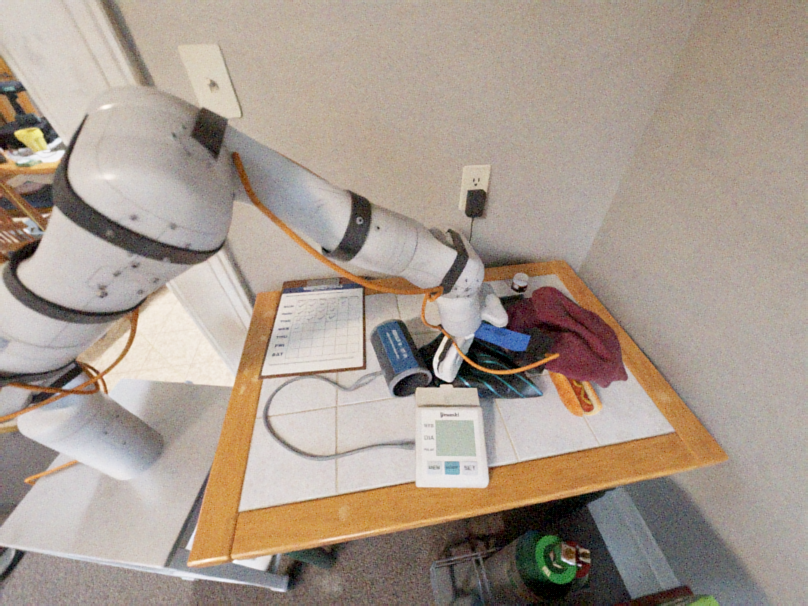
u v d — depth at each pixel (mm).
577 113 699
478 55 594
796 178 492
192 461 578
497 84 634
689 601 411
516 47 595
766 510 585
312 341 727
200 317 913
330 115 626
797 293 509
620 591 962
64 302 235
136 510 521
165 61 527
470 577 989
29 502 527
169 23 496
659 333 780
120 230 184
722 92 580
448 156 721
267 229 775
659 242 751
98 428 471
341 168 702
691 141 648
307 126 633
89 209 172
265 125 619
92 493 539
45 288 222
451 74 609
